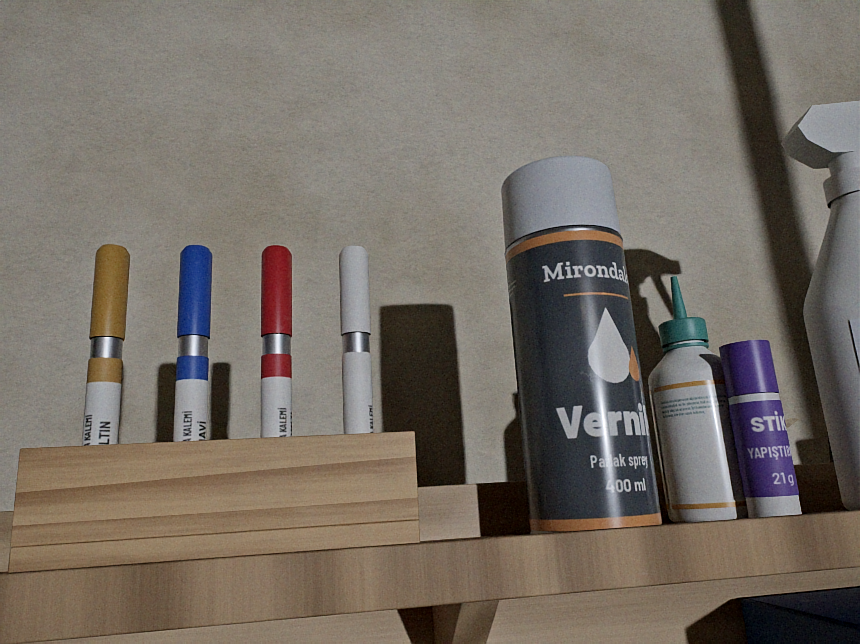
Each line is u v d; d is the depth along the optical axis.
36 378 0.507
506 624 0.368
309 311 0.559
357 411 0.319
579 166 0.353
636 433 0.321
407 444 0.304
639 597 0.385
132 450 0.284
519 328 0.350
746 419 0.352
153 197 0.559
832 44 0.742
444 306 0.582
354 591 0.243
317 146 0.598
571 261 0.337
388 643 0.356
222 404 0.527
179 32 0.601
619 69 0.685
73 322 0.522
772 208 0.670
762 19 0.739
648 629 0.381
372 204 0.594
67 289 0.527
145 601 0.231
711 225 0.651
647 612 0.383
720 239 0.648
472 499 0.383
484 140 0.633
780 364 0.621
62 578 0.229
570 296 0.333
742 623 0.391
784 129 0.699
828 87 0.724
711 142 0.681
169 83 0.587
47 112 0.561
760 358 0.356
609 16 0.701
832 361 0.379
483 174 0.622
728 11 0.734
